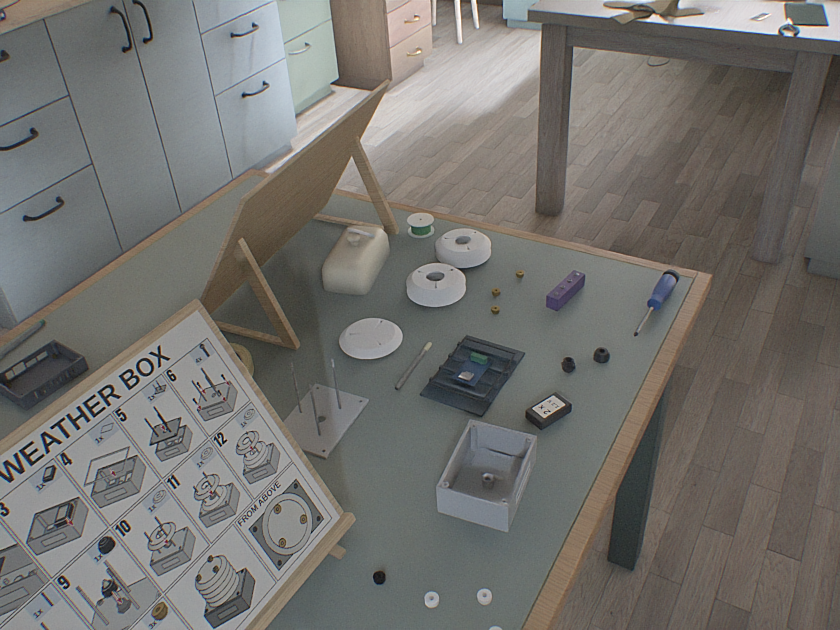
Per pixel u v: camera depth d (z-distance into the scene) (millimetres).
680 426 2057
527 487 990
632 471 1553
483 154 3384
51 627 708
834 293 2463
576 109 3697
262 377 1189
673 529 1804
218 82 2999
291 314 1311
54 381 1185
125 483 776
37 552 711
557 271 1362
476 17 4681
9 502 703
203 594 810
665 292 1259
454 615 856
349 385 1162
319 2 3716
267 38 3174
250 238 1205
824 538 1760
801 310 2406
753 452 1971
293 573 884
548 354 1190
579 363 1169
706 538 1780
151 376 814
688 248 2713
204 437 842
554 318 1258
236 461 863
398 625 851
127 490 776
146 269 1449
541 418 1062
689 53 2383
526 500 974
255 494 872
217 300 1285
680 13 2374
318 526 920
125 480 777
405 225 1517
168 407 821
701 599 1661
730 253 2673
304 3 3624
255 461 879
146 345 818
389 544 935
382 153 3453
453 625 847
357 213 1565
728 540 1772
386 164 3366
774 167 2432
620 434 1051
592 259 1385
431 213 1547
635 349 1186
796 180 2420
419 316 1285
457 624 847
